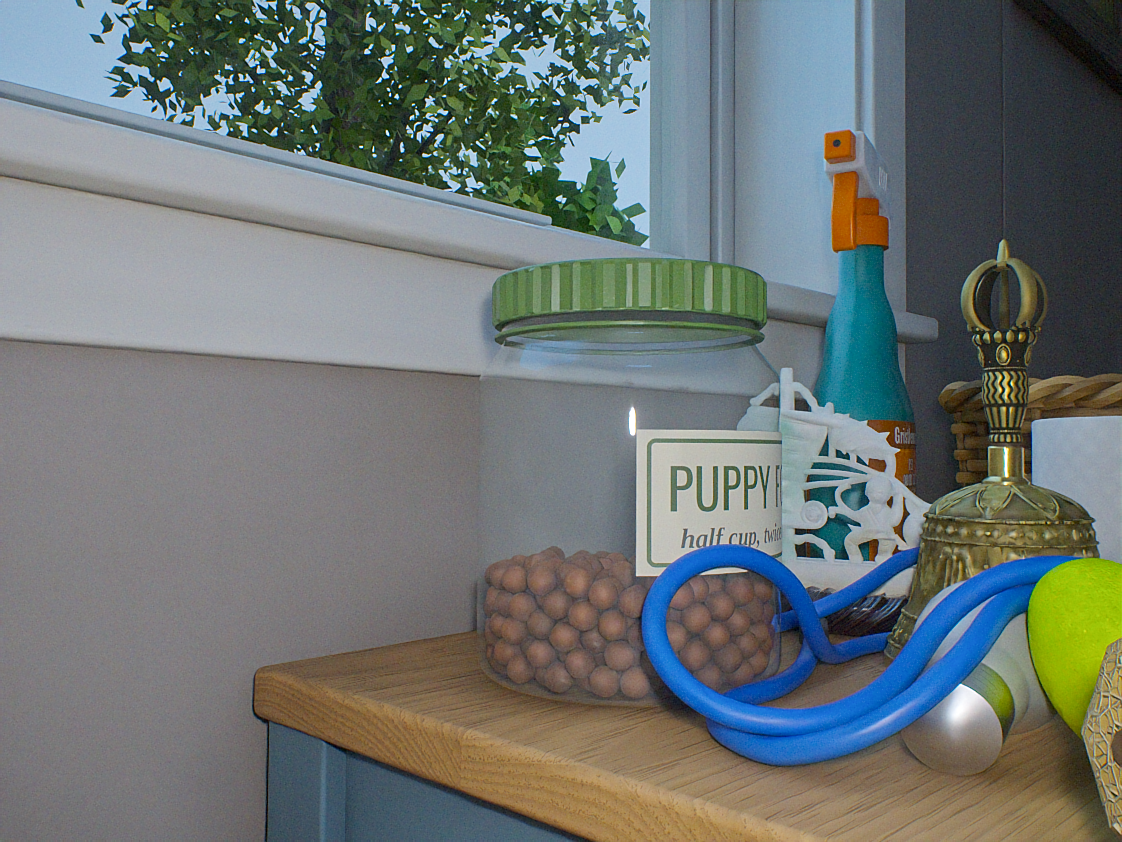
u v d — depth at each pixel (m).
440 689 0.354
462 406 0.489
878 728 0.252
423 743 0.315
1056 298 1.122
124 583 0.369
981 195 0.970
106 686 0.364
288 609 0.418
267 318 0.400
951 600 0.287
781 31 0.836
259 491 0.409
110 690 0.365
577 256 0.504
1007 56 1.017
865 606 0.455
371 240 0.433
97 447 0.363
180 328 0.374
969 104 0.952
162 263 0.369
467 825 0.320
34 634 0.347
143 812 0.373
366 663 0.397
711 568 0.322
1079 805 0.242
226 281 0.387
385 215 0.418
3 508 0.340
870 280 0.604
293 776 0.376
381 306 0.440
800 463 0.490
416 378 0.468
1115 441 0.431
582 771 0.269
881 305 0.600
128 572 0.370
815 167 0.810
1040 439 0.473
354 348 0.429
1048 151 1.111
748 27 0.859
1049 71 1.117
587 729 0.304
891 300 0.799
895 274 0.804
